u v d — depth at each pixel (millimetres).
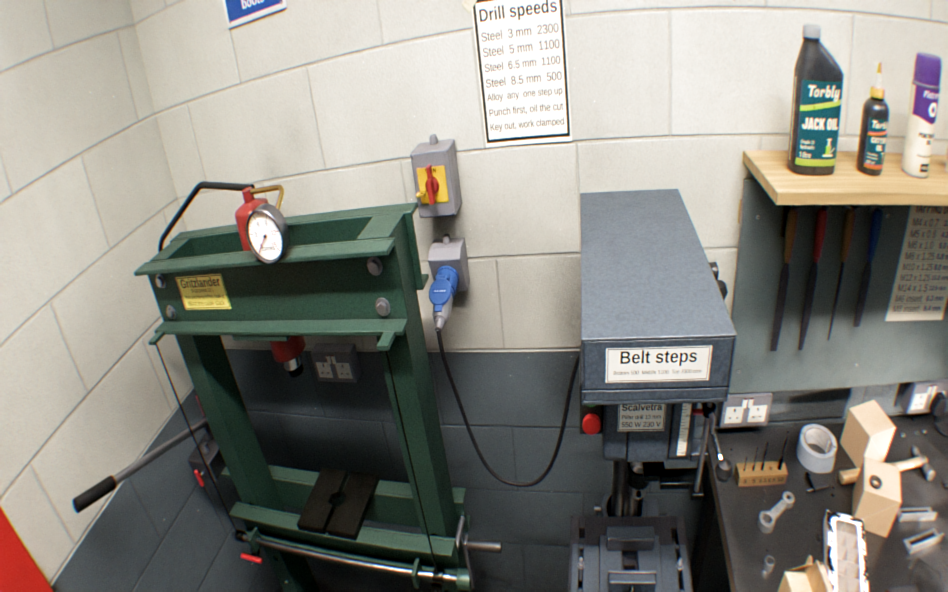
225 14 1106
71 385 989
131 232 1198
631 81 1000
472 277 1278
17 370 837
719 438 1266
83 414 1021
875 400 1157
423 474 1107
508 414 1438
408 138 1160
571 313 1259
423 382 1045
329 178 1246
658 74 980
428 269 1295
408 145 1167
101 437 1073
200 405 1327
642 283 714
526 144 1108
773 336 1090
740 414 1223
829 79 760
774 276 1061
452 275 1197
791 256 1000
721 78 950
